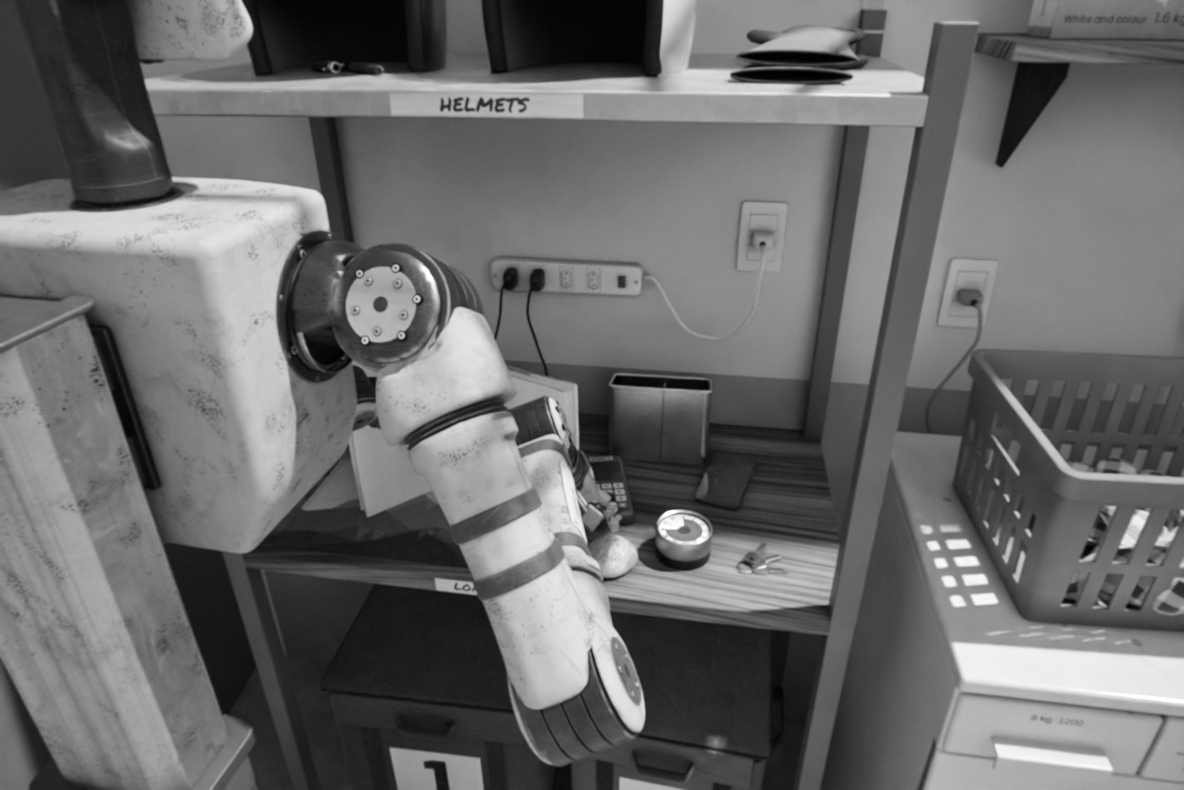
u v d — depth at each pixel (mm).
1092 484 800
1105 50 882
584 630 574
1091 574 868
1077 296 1228
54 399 487
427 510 1208
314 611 1887
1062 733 850
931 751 923
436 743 1344
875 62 998
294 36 1016
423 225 1365
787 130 1188
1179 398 1071
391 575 1087
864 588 1355
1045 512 862
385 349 575
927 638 974
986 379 1017
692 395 1256
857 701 1342
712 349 1381
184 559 1627
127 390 566
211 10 554
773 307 1325
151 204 588
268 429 584
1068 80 1091
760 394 1406
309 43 1036
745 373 1392
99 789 652
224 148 1360
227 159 1369
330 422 675
